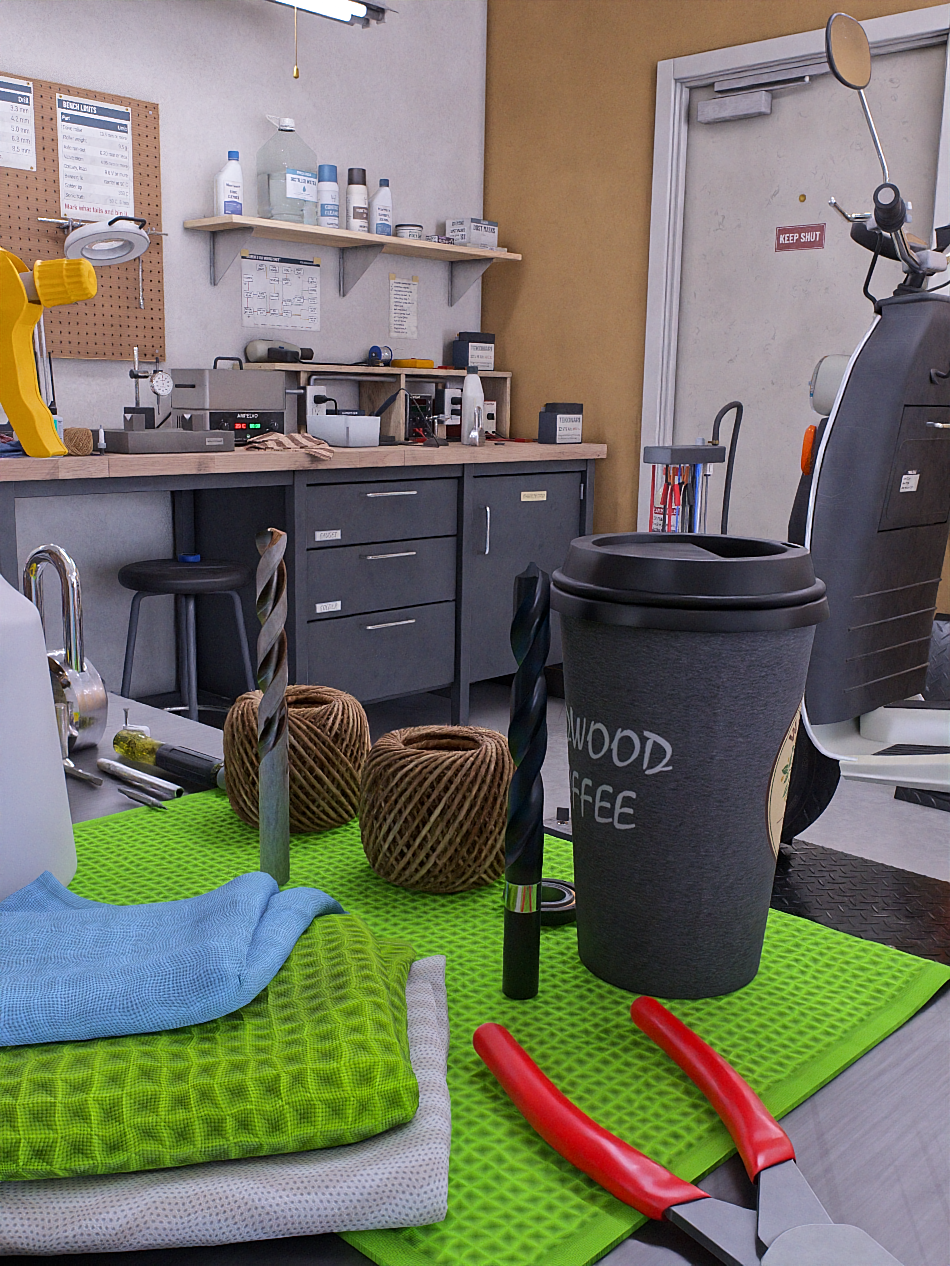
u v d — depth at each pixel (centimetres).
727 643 39.9
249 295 374.3
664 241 387.9
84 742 72.0
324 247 392.0
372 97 397.0
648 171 390.6
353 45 388.7
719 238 382.0
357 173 378.0
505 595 392.2
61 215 325.9
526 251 428.4
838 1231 30.0
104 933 39.2
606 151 400.5
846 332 357.5
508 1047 37.5
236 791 59.0
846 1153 35.3
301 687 62.5
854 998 43.9
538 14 412.4
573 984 44.5
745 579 39.8
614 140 397.9
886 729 214.4
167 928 39.5
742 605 39.5
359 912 50.3
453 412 412.7
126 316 343.7
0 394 46.9
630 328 402.6
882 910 217.1
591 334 413.7
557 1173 33.7
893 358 195.9
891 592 213.9
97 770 68.9
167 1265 30.2
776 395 375.3
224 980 34.3
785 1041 40.9
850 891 225.2
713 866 42.1
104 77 331.5
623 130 395.1
